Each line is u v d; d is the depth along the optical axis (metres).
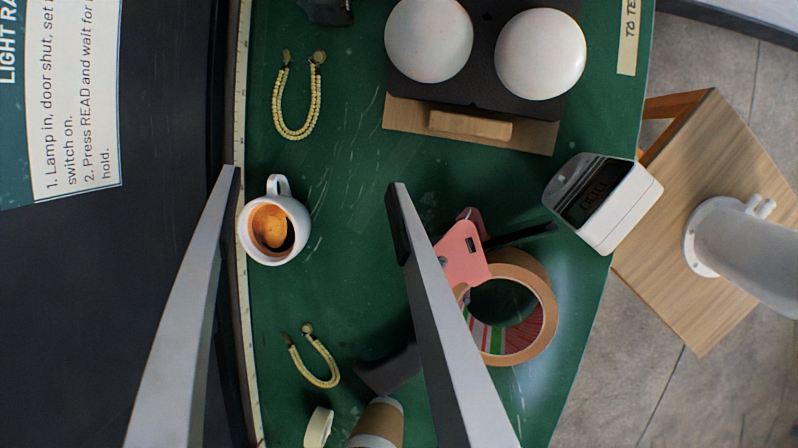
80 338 0.186
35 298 0.154
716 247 0.383
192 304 0.071
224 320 0.352
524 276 0.276
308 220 0.333
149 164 0.236
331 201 0.357
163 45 0.226
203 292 0.074
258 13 0.321
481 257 0.278
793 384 1.031
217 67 0.287
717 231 0.387
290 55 0.327
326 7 0.287
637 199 0.188
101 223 0.200
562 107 0.271
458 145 0.323
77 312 0.184
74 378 0.180
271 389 0.438
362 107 0.329
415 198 0.342
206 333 0.074
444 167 0.330
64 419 0.169
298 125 0.343
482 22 0.265
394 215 0.119
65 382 0.173
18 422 0.138
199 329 0.068
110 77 0.187
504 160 0.319
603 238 0.197
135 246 0.232
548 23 0.183
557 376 0.364
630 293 1.072
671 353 1.096
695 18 0.816
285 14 0.317
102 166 0.194
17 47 0.125
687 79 0.883
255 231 0.331
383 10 0.303
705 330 0.471
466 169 0.327
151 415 0.053
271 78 0.336
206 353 0.074
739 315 0.455
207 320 0.076
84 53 0.165
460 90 0.281
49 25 0.138
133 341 0.234
